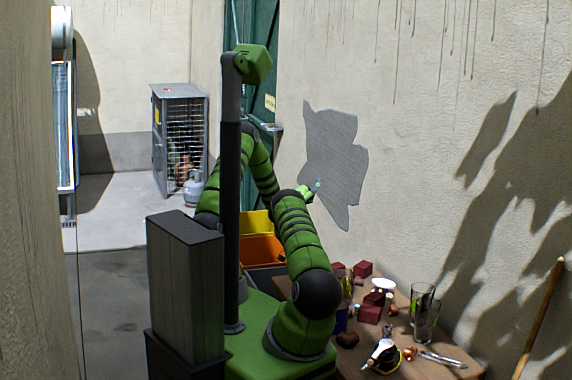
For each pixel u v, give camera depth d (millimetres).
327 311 1385
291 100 3417
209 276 1359
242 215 3728
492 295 1807
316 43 3004
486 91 1762
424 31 2057
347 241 2836
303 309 1389
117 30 5879
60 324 1568
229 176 1424
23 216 921
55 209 1896
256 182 2118
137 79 6131
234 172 1424
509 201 1704
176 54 6184
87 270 4136
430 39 2027
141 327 3475
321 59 2961
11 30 808
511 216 1700
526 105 1593
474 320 1905
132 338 3353
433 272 2137
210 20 5270
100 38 5845
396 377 1780
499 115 1715
